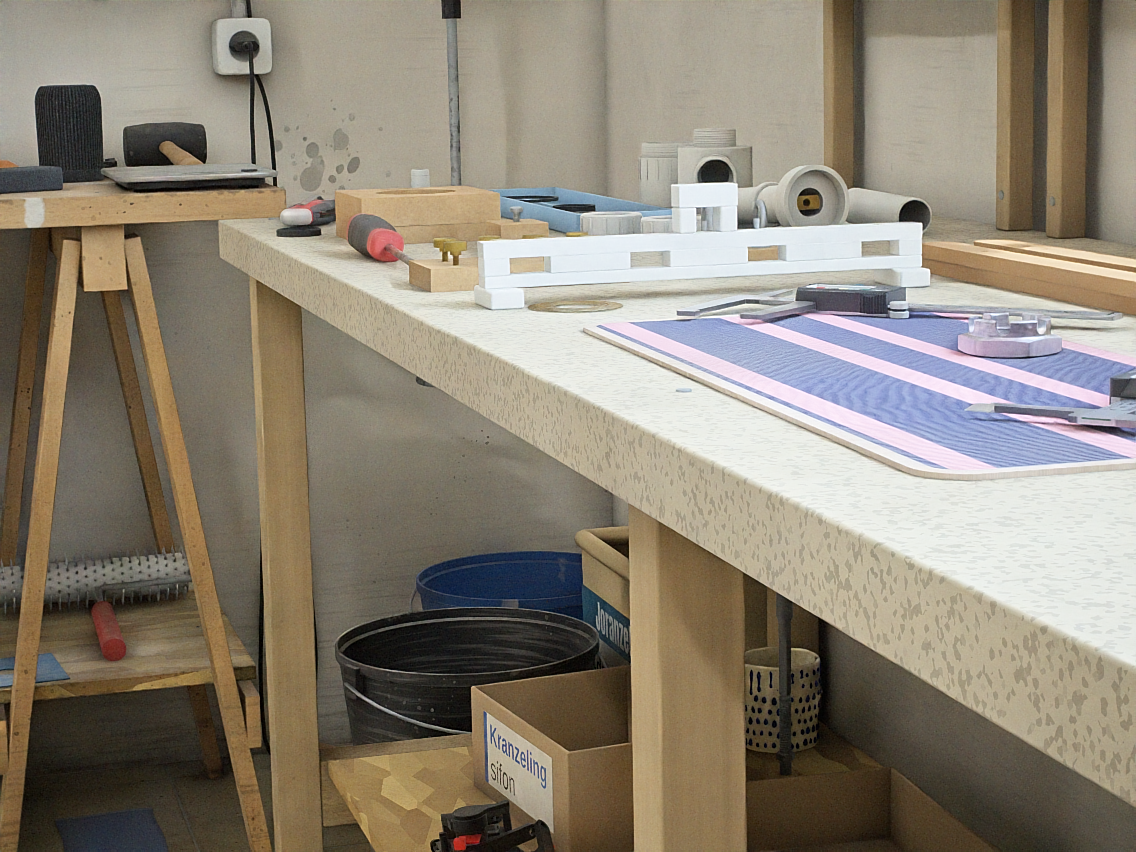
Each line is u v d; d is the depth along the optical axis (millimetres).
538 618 2727
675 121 2847
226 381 3034
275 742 2316
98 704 3051
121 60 2934
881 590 748
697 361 1165
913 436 932
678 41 2816
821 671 2340
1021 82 1915
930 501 813
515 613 2739
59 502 2996
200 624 2769
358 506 3111
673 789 1088
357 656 2660
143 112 2952
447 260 1595
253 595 3089
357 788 2242
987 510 796
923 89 2155
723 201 1479
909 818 2011
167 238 2984
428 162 3067
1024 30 1909
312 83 3007
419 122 3055
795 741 2325
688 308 1342
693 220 1475
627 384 1109
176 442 2450
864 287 1357
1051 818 2004
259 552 3082
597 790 2029
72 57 2916
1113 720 606
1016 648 658
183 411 3024
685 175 2203
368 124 3036
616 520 3202
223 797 2943
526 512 3180
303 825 2334
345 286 1628
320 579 3112
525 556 3138
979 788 2139
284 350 2255
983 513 791
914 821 1999
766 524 846
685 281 1582
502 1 3062
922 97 2159
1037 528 765
